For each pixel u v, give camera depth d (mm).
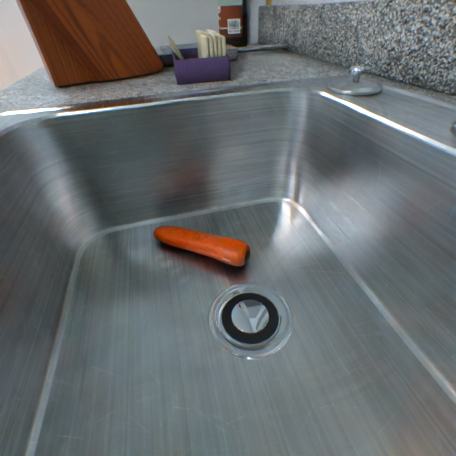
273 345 267
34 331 252
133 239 400
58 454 210
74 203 372
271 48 651
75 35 408
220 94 356
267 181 445
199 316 297
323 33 522
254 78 436
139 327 289
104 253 379
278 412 224
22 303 245
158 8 806
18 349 227
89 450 210
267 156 420
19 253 257
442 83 327
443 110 273
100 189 382
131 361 261
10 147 286
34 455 210
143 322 293
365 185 296
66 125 328
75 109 331
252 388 239
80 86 446
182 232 366
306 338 272
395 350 259
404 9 357
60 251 335
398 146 248
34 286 268
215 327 284
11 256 246
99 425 222
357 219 316
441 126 241
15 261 249
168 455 206
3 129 283
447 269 220
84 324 294
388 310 287
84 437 217
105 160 362
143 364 259
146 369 255
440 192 217
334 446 206
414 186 238
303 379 243
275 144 412
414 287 253
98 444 213
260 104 374
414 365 248
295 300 308
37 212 305
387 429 213
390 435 210
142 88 414
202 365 256
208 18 852
